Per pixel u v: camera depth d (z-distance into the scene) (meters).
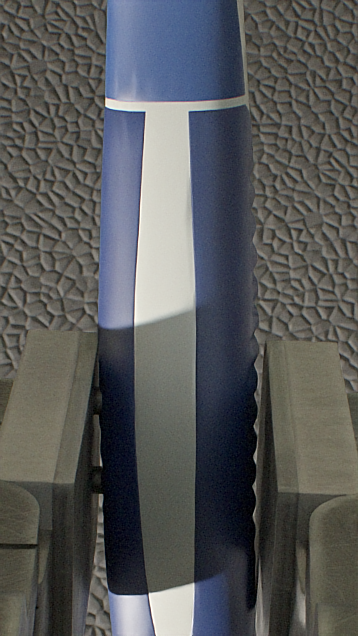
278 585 0.134
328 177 0.294
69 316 0.286
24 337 0.285
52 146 0.296
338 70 0.301
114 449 0.154
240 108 0.149
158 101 0.148
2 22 0.304
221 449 0.152
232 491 0.154
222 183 0.148
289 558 0.133
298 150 0.296
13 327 0.285
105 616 0.270
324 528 0.123
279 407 0.146
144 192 0.149
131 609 0.158
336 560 0.119
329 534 0.122
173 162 0.148
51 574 0.133
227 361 0.151
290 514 0.132
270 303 0.287
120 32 0.148
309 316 0.286
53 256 0.289
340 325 0.286
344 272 0.289
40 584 0.125
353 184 0.294
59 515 0.132
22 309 0.286
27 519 0.122
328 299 0.287
